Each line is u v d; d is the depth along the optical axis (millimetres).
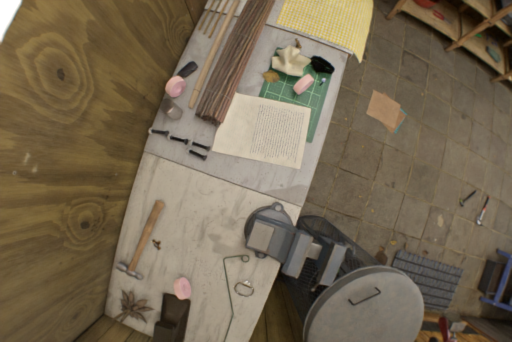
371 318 608
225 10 648
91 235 489
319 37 641
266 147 639
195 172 641
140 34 426
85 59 313
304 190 635
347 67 1608
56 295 382
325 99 644
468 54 1621
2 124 205
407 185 1579
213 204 638
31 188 282
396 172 1582
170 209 638
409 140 1591
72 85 308
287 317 1042
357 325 607
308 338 614
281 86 642
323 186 1579
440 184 1579
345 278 654
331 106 643
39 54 225
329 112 643
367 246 1564
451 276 1548
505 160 1586
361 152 1587
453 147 1589
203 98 559
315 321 613
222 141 639
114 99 434
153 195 639
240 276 631
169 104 607
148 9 411
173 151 639
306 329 643
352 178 1580
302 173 637
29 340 297
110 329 576
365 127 1593
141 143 619
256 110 639
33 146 268
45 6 200
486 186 1578
